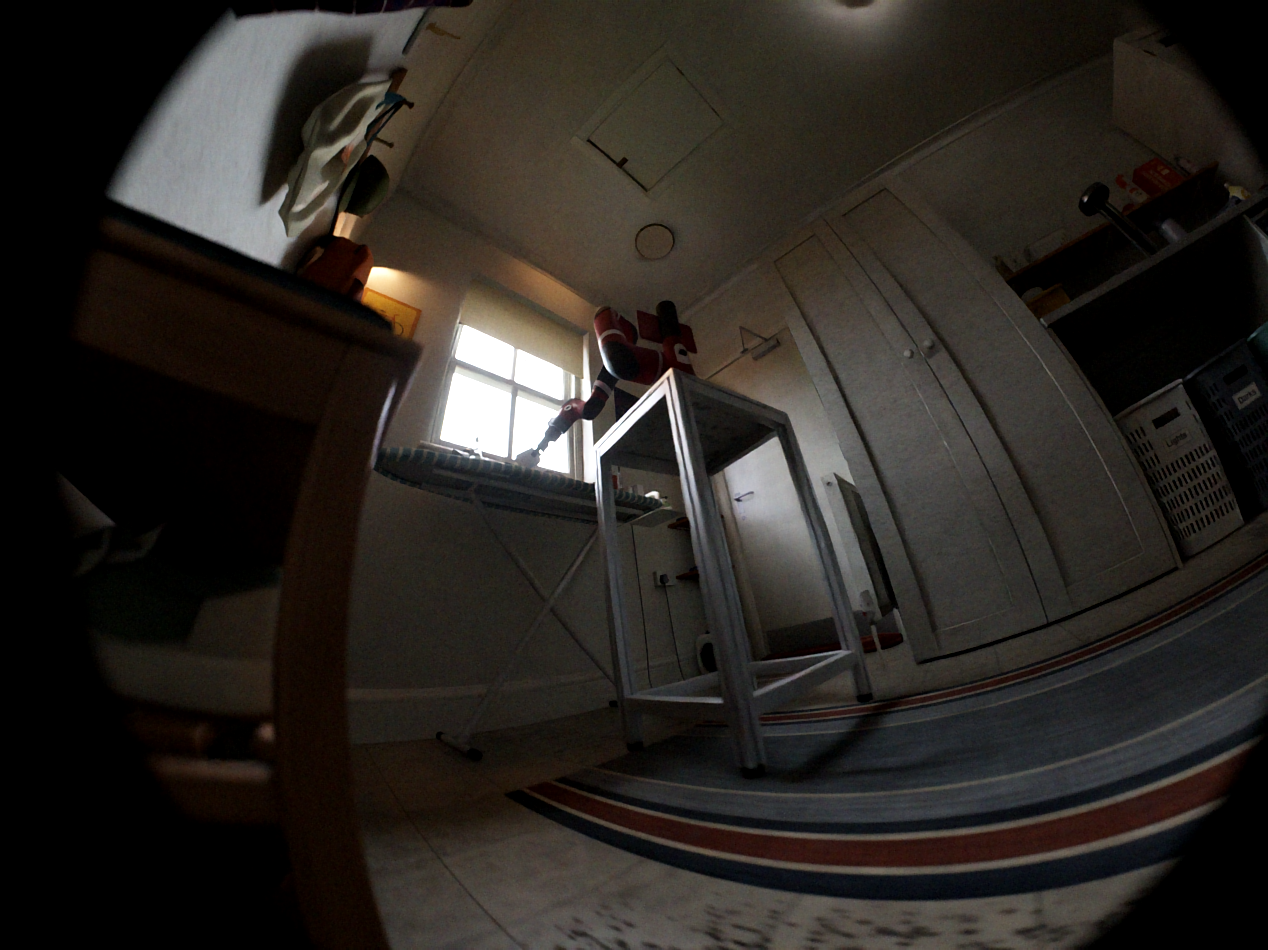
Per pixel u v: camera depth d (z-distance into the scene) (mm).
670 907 210
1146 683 258
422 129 1316
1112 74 1008
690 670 1879
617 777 580
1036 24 1015
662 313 1387
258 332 129
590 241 2364
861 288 1449
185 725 60
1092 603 693
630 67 1435
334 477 144
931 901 144
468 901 194
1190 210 805
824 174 2143
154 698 57
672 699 686
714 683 973
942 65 1419
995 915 103
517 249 2268
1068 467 835
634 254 2528
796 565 1931
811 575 1861
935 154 1911
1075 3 783
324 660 108
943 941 102
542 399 2158
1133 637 399
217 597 111
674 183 2100
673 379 873
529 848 320
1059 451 862
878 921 144
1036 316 1026
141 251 67
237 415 124
